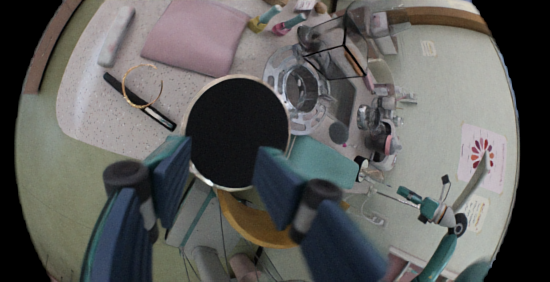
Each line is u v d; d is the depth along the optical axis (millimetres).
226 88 108
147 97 164
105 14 72
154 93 169
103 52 91
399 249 492
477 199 189
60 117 73
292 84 291
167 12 134
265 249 1295
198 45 164
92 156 515
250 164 132
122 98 142
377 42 646
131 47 128
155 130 180
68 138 375
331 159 316
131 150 164
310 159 277
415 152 579
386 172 702
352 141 468
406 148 628
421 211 253
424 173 513
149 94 165
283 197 57
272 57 192
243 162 128
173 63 165
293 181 54
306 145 264
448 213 176
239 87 113
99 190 558
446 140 424
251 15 212
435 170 461
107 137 138
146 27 130
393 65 727
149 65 147
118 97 138
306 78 255
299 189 54
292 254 1047
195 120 101
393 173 666
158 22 130
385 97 550
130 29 116
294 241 54
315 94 257
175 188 52
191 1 147
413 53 586
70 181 398
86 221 471
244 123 122
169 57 157
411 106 623
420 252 389
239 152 125
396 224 567
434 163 473
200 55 170
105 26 84
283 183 58
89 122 115
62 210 314
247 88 116
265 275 1155
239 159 126
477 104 221
